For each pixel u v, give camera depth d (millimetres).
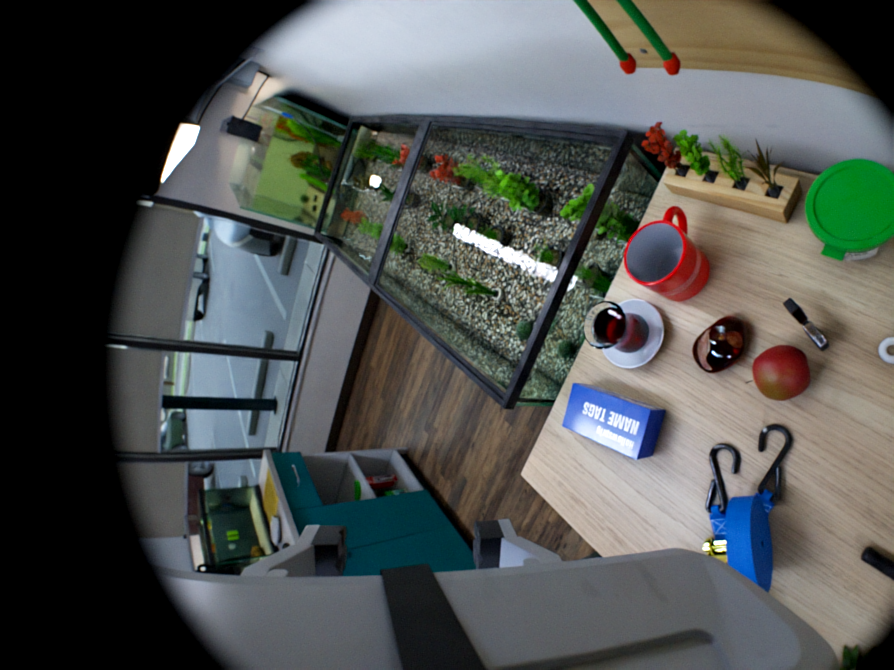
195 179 1867
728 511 386
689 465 497
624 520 551
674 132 542
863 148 344
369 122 1193
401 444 2661
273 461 1878
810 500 401
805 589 393
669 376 524
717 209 494
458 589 98
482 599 95
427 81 755
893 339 354
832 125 340
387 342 2901
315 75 1003
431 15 464
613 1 296
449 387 2340
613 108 553
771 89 340
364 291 2929
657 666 80
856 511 369
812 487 401
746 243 467
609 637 86
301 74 1036
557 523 1731
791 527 411
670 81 415
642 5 286
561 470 632
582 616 92
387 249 922
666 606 98
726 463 466
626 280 578
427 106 954
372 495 2069
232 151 1935
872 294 374
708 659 82
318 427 3210
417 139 867
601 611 95
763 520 408
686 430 503
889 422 357
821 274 409
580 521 600
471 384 2204
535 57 490
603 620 91
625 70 322
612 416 521
